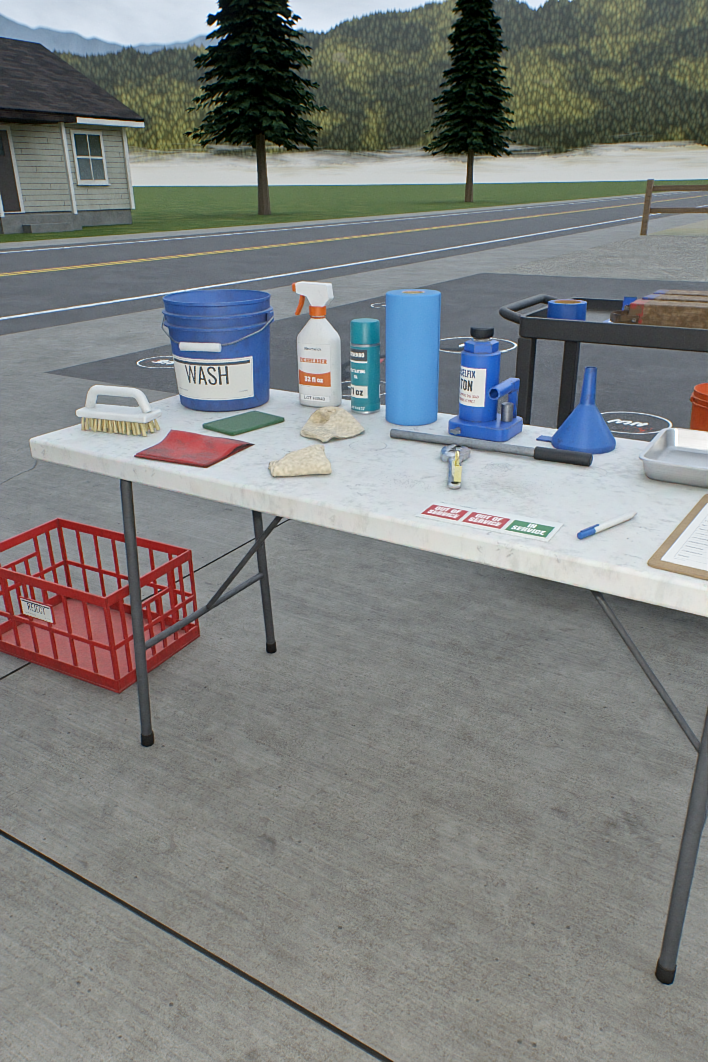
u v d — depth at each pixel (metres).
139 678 1.849
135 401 4.966
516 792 1.757
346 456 1.528
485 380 1.598
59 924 1.462
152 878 1.553
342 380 5.435
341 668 2.211
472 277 11.108
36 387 5.329
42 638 2.362
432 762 1.850
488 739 1.924
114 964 1.386
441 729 1.960
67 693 2.119
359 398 1.794
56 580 2.529
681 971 1.364
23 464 3.863
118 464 1.539
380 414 1.802
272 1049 1.248
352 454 1.539
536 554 1.136
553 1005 1.309
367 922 1.455
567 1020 1.286
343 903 1.494
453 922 1.454
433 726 1.971
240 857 1.598
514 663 2.225
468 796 1.747
